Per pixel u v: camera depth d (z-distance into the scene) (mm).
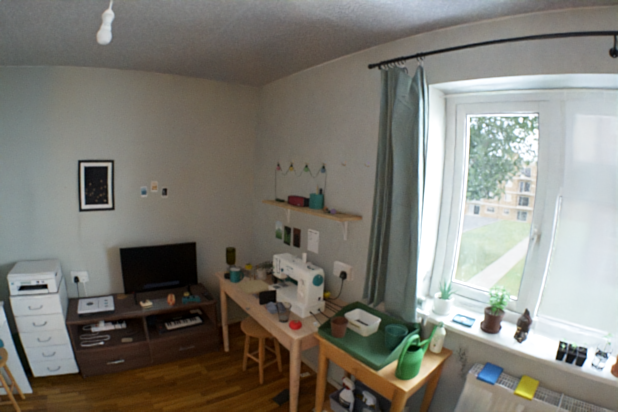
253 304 1765
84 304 1704
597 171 807
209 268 2635
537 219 1122
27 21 894
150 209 2243
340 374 1927
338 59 1836
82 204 1878
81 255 1907
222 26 1381
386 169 1376
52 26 1030
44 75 1538
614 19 577
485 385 986
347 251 1855
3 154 1426
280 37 1543
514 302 1202
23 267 1452
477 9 978
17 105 1442
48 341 1441
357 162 1760
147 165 2184
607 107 752
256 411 1658
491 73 1071
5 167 1449
